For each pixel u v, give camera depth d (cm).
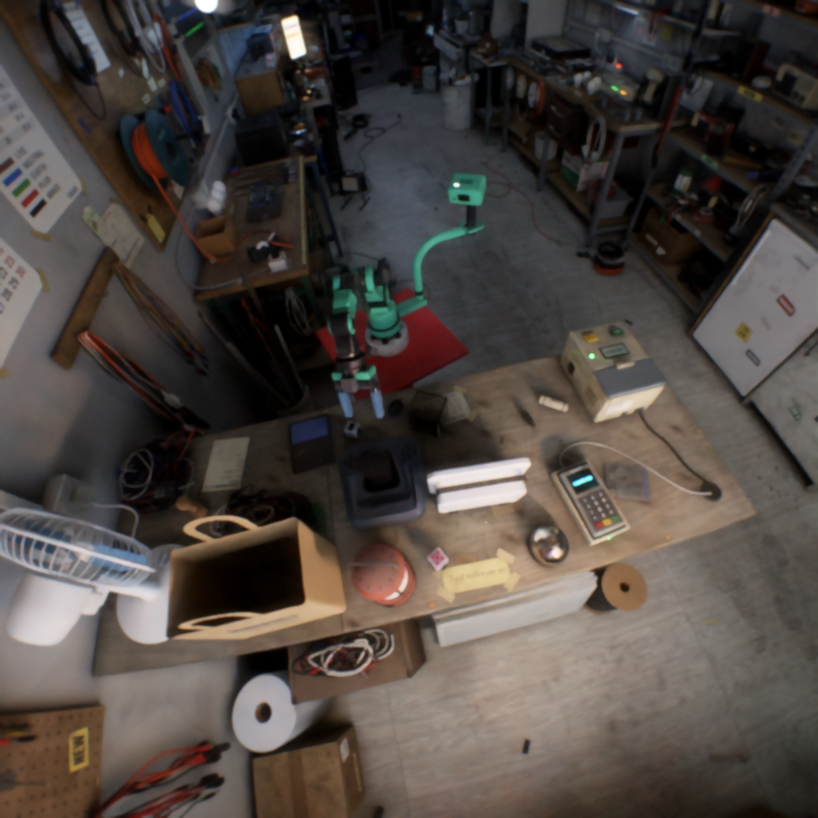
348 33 676.7
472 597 71.2
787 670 122.8
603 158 272.7
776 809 97.8
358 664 91.5
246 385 188.8
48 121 85.4
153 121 115.3
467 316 246.6
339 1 647.5
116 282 105.6
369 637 102.2
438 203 332.2
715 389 197.1
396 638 102.4
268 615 53.5
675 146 239.1
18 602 47.0
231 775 98.8
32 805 44.9
